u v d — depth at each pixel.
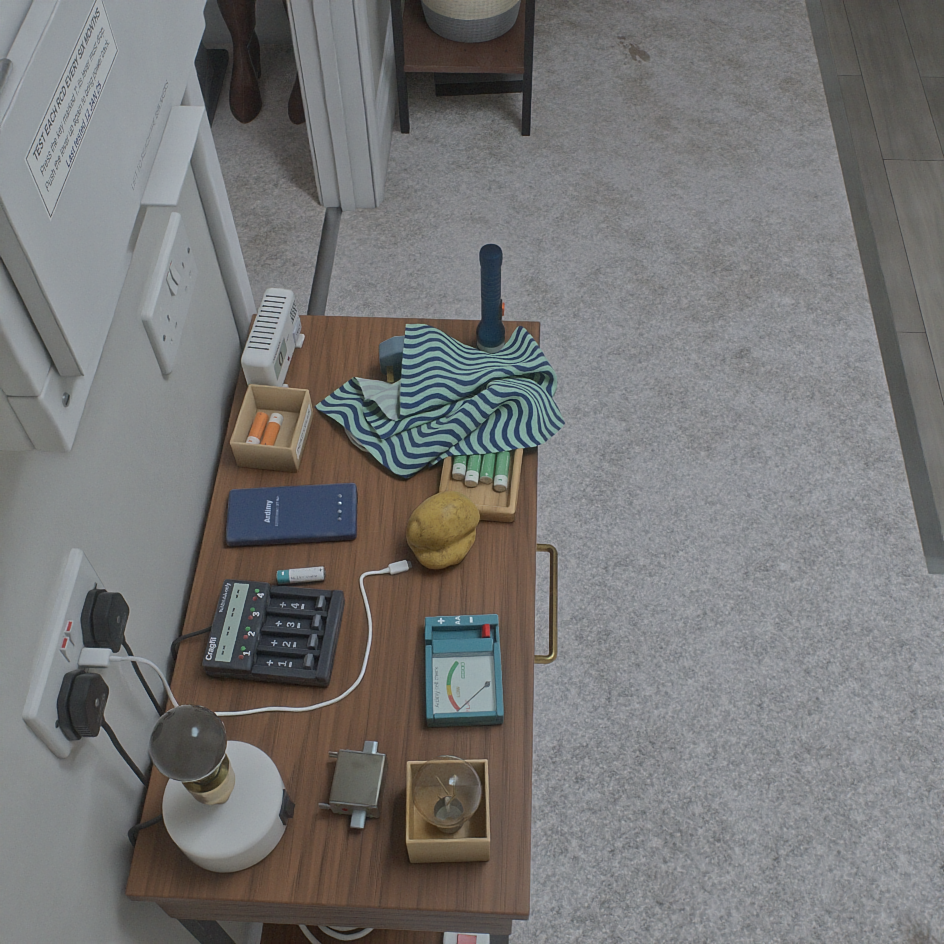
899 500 2.123
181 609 1.183
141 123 0.700
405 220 2.592
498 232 2.564
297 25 2.227
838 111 2.791
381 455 1.223
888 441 2.203
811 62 2.915
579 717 1.881
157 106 0.728
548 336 2.377
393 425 1.228
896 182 2.637
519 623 1.118
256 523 1.173
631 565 2.050
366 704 1.071
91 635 0.886
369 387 1.269
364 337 1.343
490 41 2.658
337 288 2.469
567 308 2.423
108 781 0.981
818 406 2.257
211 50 2.944
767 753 1.840
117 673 0.995
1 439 0.637
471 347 1.311
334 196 2.592
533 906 1.706
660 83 2.873
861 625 1.972
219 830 0.949
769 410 2.253
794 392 2.279
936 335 2.358
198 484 1.231
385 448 1.226
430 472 1.227
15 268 0.553
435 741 1.048
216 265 1.275
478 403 1.208
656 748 1.848
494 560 1.161
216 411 1.295
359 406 1.261
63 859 0.886
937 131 2.742
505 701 1.070
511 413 1.232
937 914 1.690
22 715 0.802
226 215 1.240
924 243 2.517
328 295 2.457
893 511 2.109
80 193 0.607
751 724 1.869
